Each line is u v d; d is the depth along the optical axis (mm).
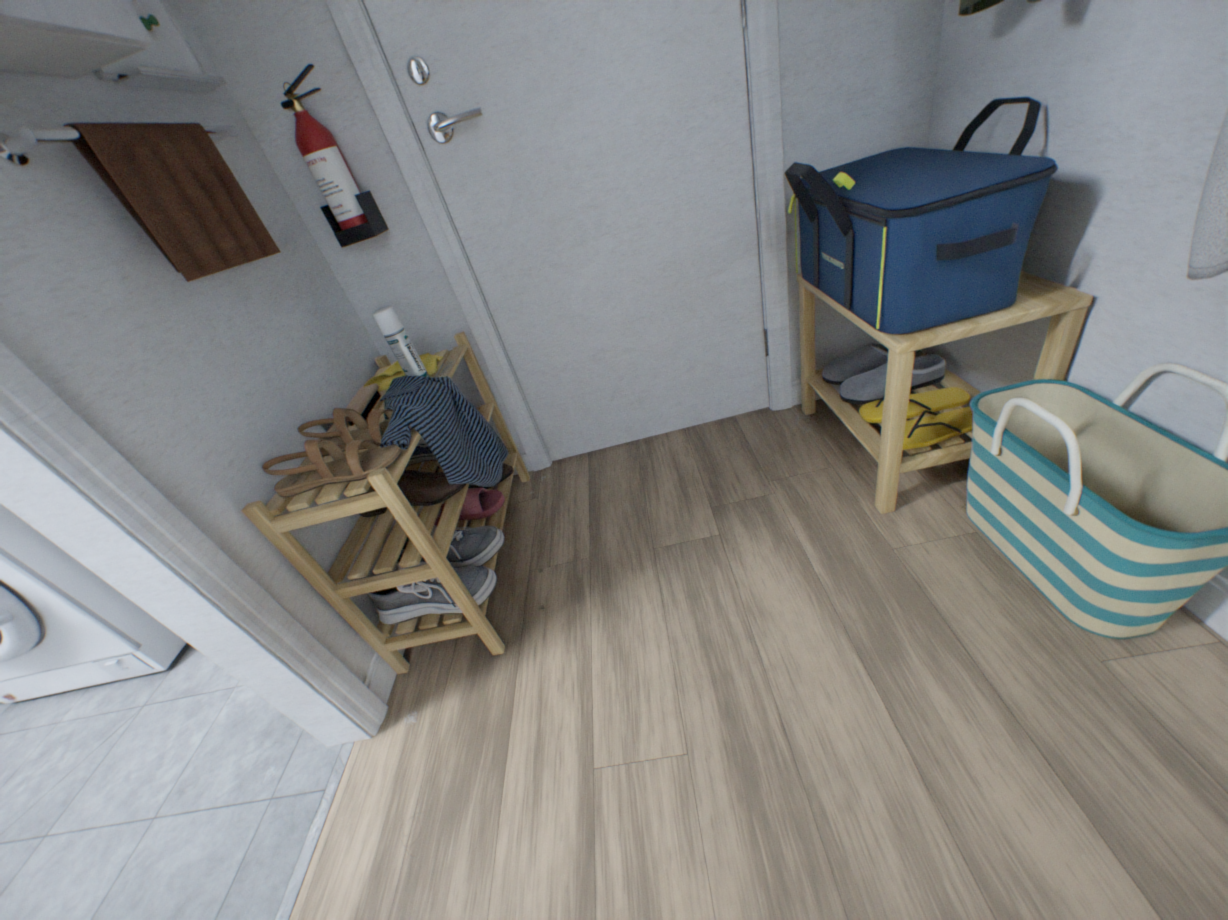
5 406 578
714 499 1357
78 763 1228
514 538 1462
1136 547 680
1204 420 740
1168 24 669
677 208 1262
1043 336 995
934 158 955
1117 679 772
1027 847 651
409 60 1065
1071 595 826
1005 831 669
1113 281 827
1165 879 597
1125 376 845
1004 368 1123
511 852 811
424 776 955
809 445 1429
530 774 903
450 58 1071
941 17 1058
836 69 1104
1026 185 764
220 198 899
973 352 1214
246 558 860
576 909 729
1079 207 856
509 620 1212
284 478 936
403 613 1111
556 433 1659
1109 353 864
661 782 833
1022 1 870
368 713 1046
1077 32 790
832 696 867
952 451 1065
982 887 633
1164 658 777
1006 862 645
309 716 991
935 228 798
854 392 1276
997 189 761
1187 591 718
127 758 1197
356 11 1012
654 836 775
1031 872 632
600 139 1168
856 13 1049
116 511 668
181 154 845
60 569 1216
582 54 1074
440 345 1460
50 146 704
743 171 1217
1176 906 578
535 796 870
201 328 880
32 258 650
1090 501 724
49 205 685
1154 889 593
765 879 698
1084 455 914
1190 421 760
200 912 870
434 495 1111
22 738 1357
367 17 1027
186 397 820
